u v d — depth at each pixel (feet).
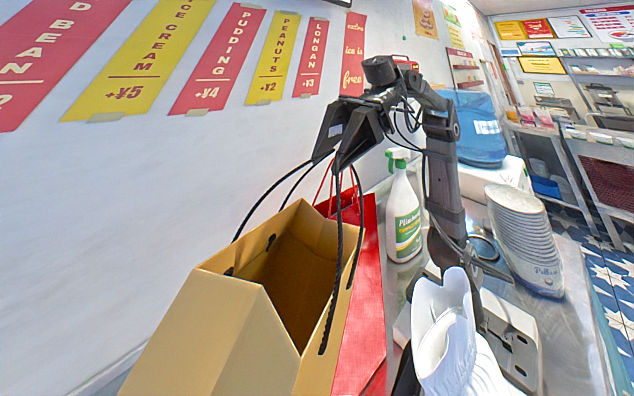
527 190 2.341
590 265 3.591
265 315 0.448
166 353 0.414
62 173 0.851
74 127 0.910
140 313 0.864
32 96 0.862
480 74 6.817
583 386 0.914
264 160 1.395
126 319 0.837
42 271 0.753
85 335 0.767
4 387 0.650
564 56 9.776
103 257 0.849
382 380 0.910
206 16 1.454
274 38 1.779
